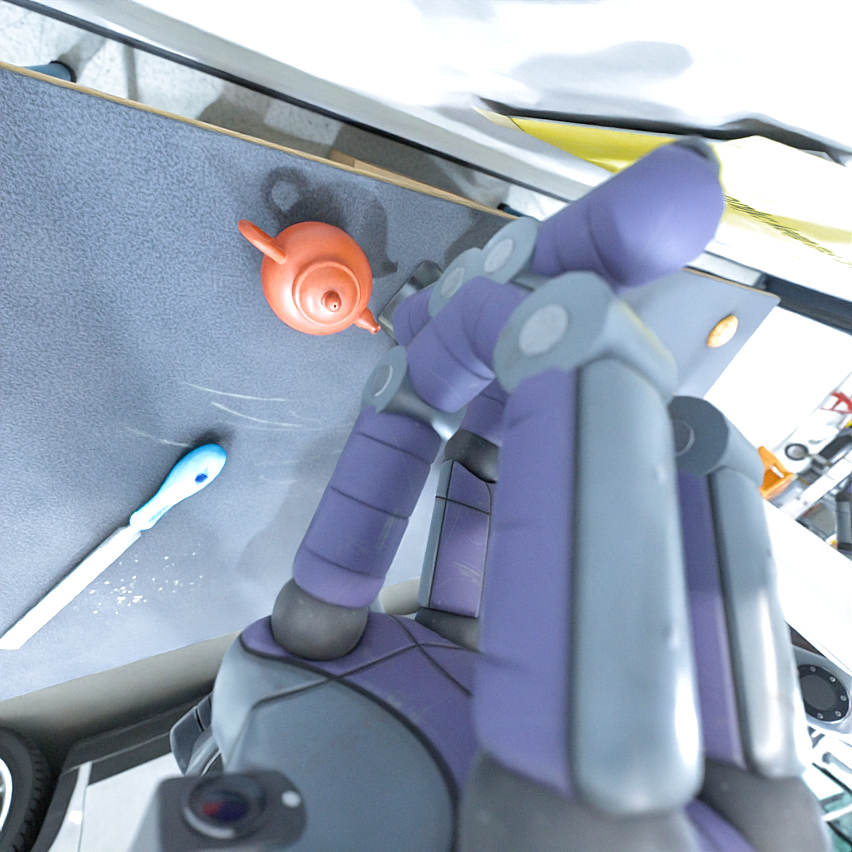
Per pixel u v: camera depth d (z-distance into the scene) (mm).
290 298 270
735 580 66
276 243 261
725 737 59
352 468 94
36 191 224
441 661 93
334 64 228
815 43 60
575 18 78
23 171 217
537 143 264
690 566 70
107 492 355
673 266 63
